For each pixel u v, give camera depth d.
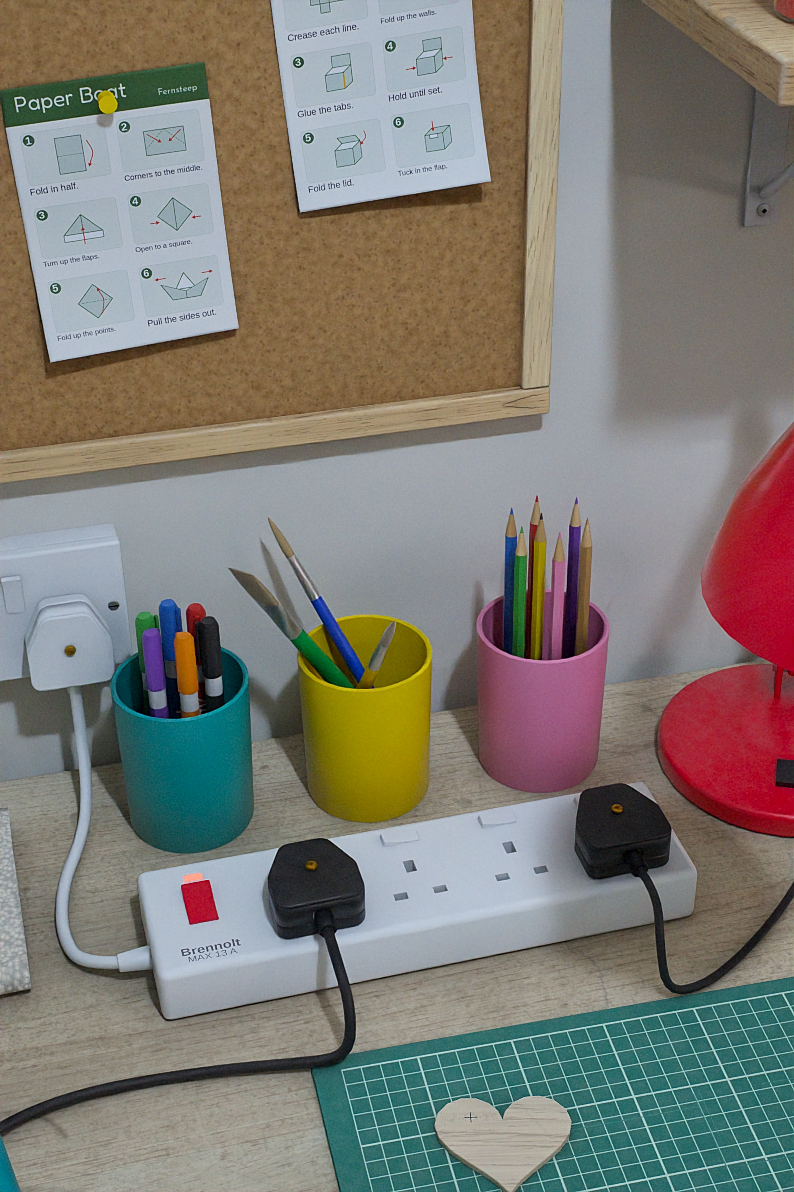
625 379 1.113
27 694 1.130
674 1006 0.973
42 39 0.913
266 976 0.970
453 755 1.159
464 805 1.118
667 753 1.133
